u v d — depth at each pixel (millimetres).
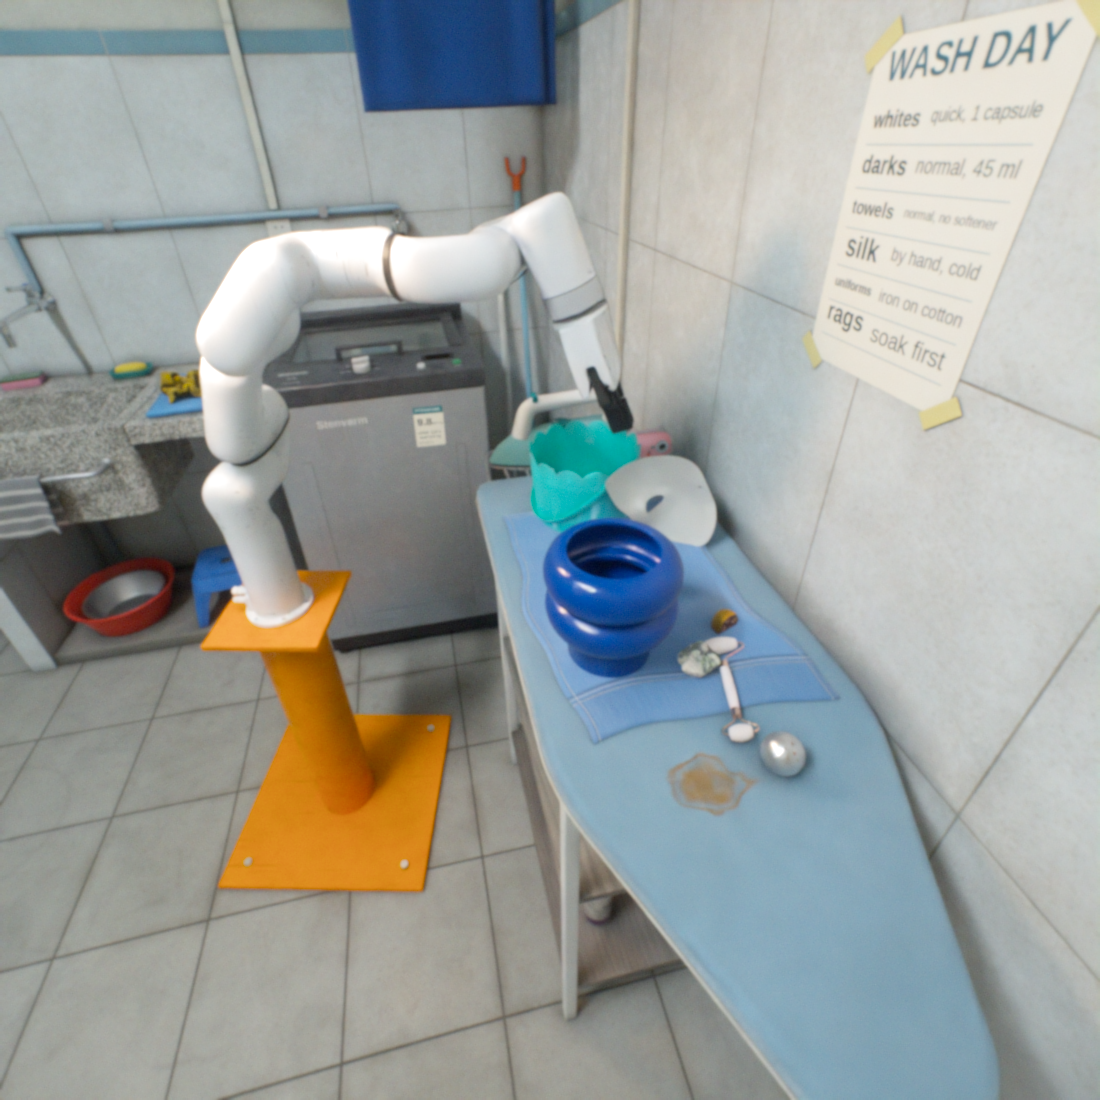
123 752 1614
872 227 591
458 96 1289
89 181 1622
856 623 703
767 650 733
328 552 1665
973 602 540
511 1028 1086
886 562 641
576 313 721
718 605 805
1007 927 558
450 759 1562
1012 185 453
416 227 1849
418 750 1574
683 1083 1018
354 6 1174
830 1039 424
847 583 709
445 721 1650
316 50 1571
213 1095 1030
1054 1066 533
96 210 1659
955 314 515
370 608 1805
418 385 1457
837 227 638
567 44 1438
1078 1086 512
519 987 1137
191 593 2115
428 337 1774
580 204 1521
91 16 1461
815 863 523
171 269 1773
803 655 723
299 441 1475
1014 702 515
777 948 471
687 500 915
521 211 678
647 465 896
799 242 705
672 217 1023
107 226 1663
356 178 1745
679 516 927
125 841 1407
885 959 463
